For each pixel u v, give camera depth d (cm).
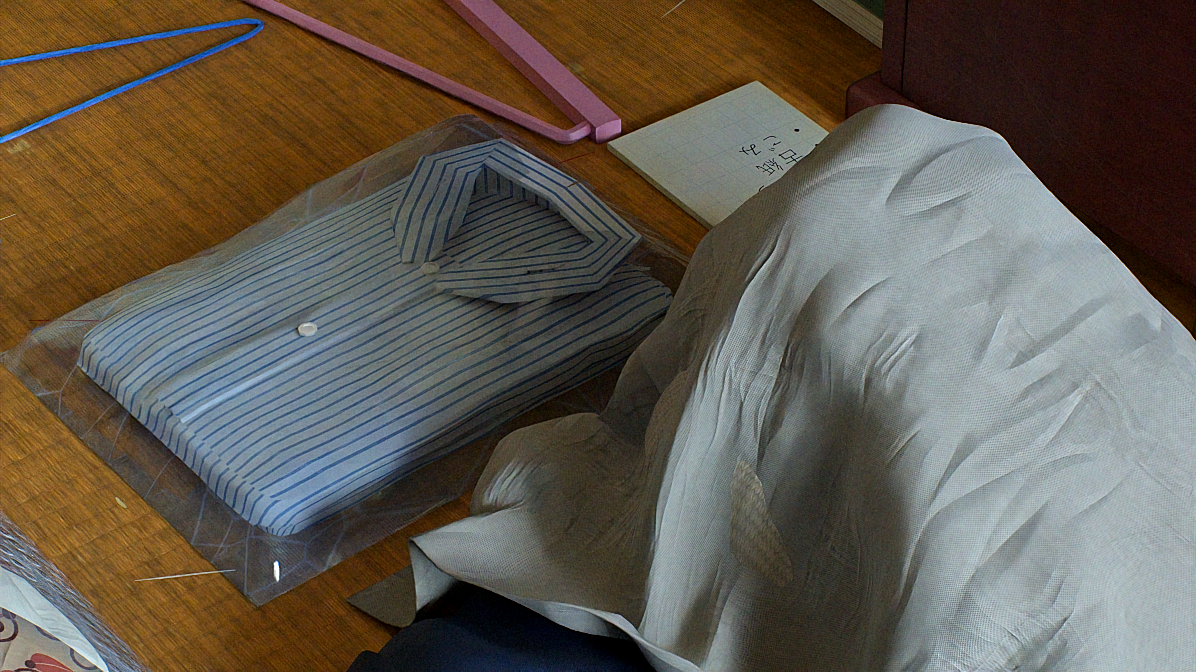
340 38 163.0
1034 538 110.8
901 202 117.5
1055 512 111.2
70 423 137.5
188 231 149.8
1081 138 142.5
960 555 109.9
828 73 161.0
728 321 117.0
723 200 150.4
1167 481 115.0
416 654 116.6
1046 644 110.0
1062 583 110.1
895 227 116.8
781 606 118.8
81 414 138.0
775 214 117.5
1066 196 145.3
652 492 118.5
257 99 159.5
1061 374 115.4
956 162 119.6
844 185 117.9
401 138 156.3
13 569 129.4
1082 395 115.1
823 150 122.0
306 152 155.4
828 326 114.4
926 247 116.7
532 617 120.8
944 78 149.8
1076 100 141.7
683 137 155.0
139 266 147.4
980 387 113.3
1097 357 115.8
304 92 160.0
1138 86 137.4
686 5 166.9
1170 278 145.6
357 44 162.3
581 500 124.8
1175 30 133.7
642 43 163.7
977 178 119.3
